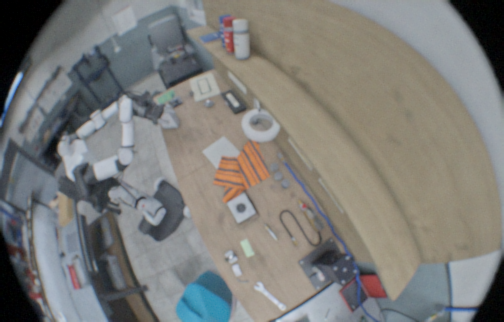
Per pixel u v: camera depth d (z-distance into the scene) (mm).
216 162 1019
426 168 249
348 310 687
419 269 340
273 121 712
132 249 1572
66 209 773
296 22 365
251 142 1055
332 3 220
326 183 424
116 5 905
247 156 1017
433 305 215
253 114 728
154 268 1507
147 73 2779
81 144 548
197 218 888
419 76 169
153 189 1886
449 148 167
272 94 542
